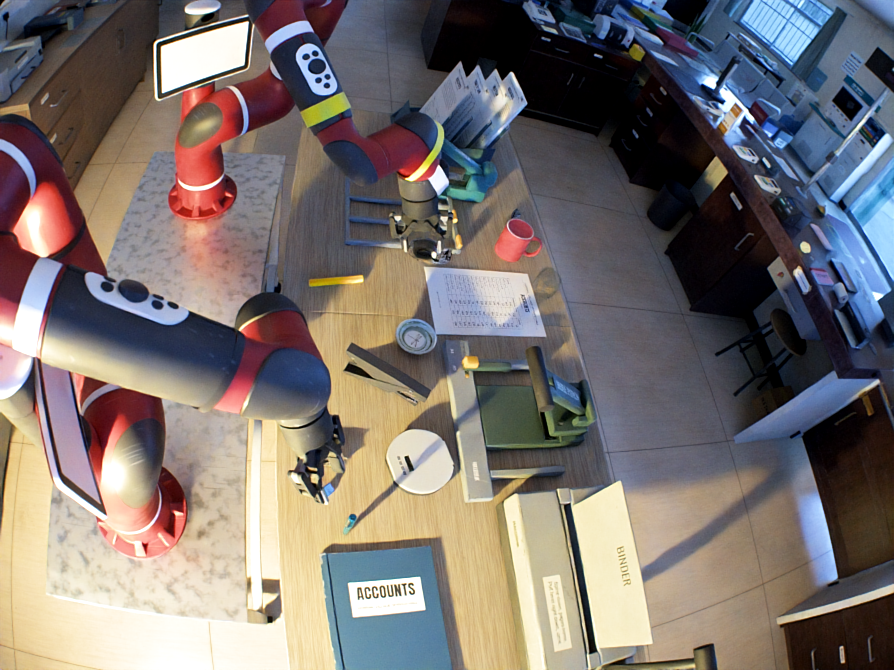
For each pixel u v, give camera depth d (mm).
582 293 2569
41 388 400
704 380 2531
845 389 1968
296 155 2512
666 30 3417
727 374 2621
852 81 4474
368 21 3710
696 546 1985
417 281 1288
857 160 4733
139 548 786
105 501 604
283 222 2246
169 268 1139
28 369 360
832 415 2280
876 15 3710
